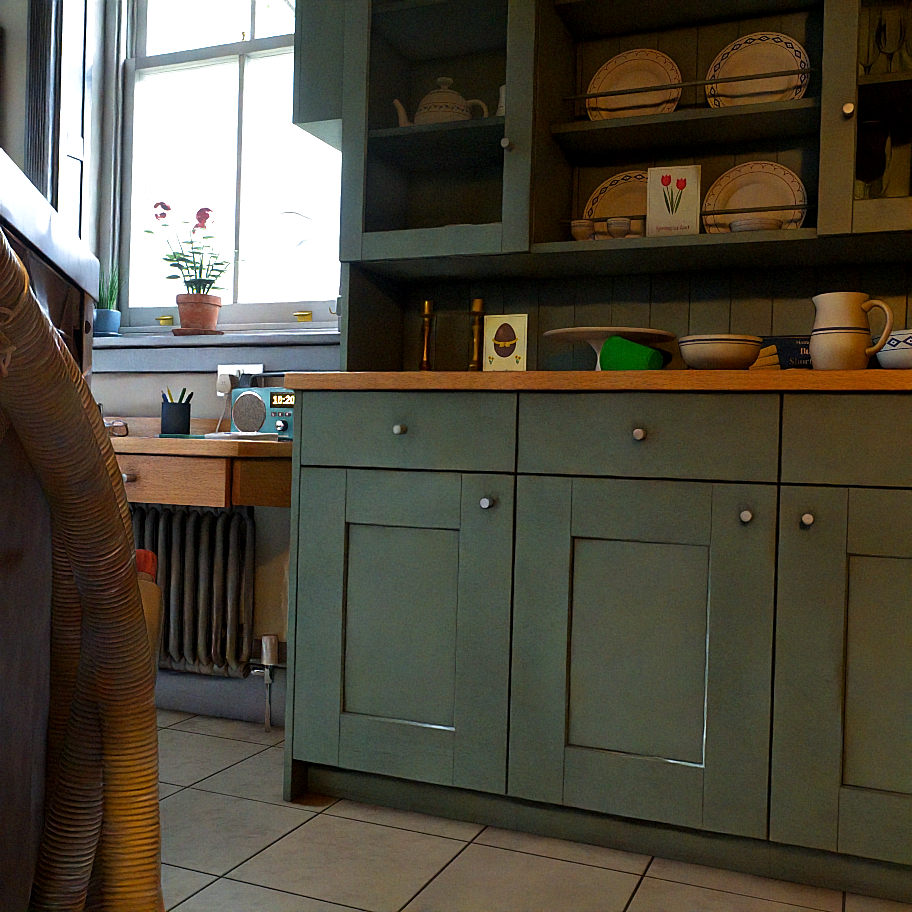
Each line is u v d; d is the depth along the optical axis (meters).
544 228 2.120
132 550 0.440
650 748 1.777
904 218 1.758
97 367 2.859
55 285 0.567
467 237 2.084
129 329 3.087
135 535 2.665
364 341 2.292
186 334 2.743
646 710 1.780
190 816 1.967
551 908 1.615
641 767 1.776
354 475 2.005
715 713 1.726
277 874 1.713
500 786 1.880
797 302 2.120
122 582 0.410
